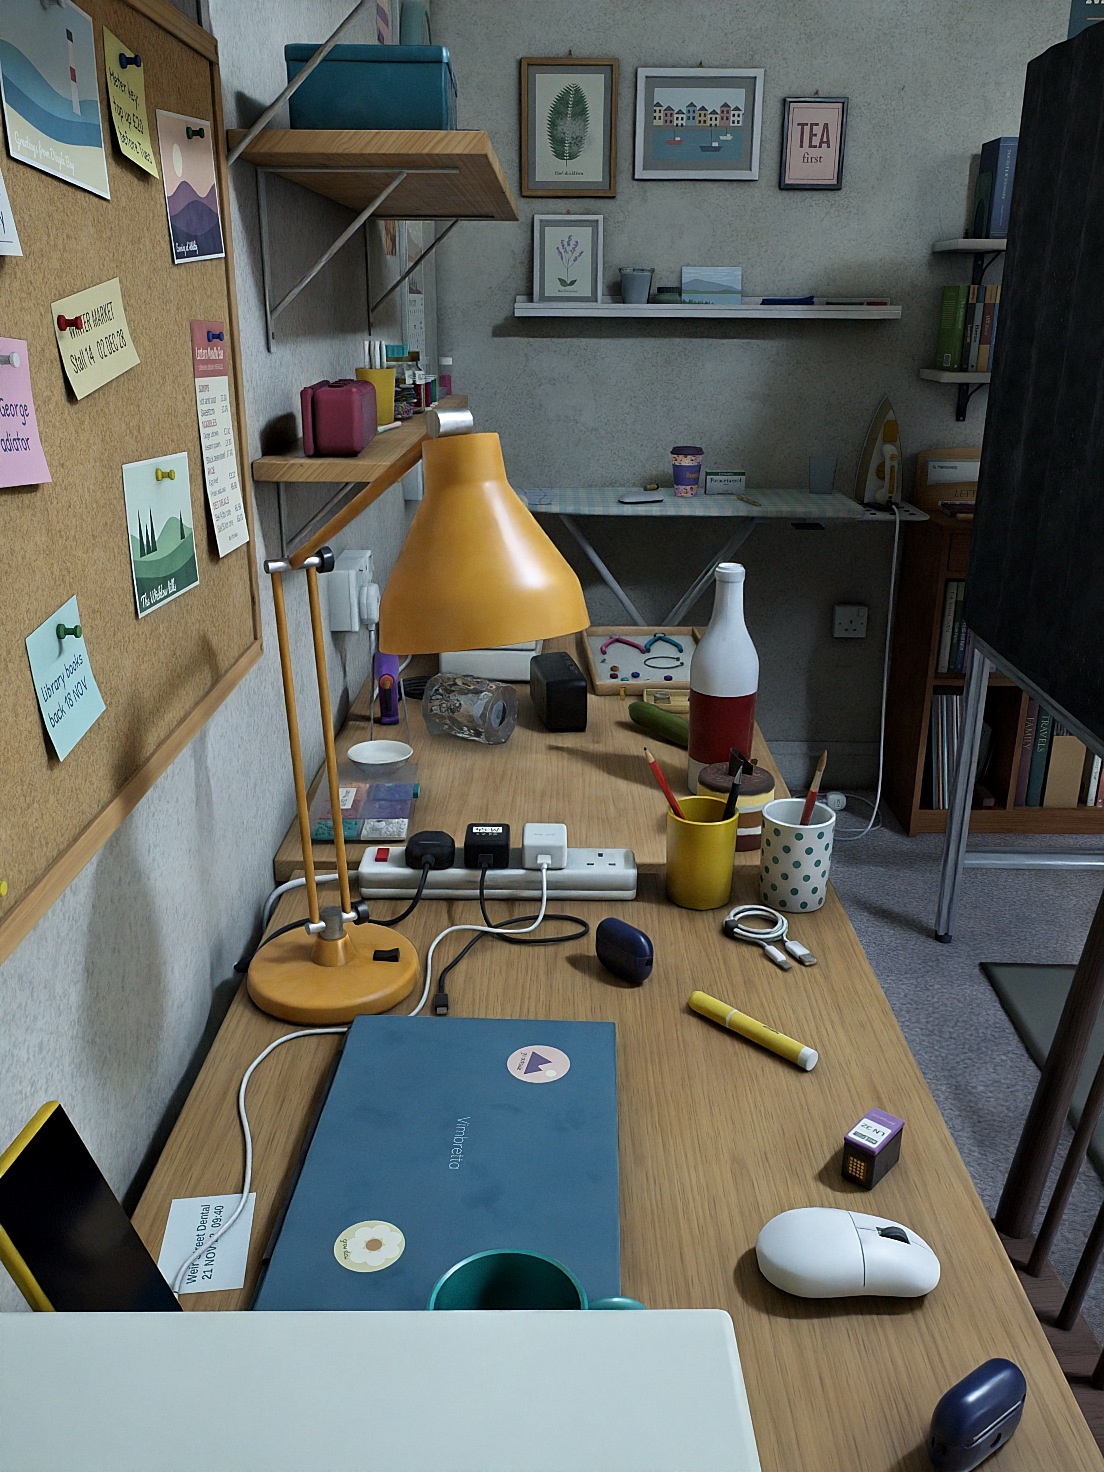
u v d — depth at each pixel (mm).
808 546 3253
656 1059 969
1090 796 3162
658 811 1442
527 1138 845
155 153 878
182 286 943
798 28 2844
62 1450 454
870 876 2944
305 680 1483
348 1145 837
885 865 3002
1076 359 1872
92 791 768
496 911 1203
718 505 2882
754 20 2839
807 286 3034
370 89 1115
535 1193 793
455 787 1509
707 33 2849
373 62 1108
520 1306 657
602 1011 1034
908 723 3171
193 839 1027
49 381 698
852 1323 719
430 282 2893
